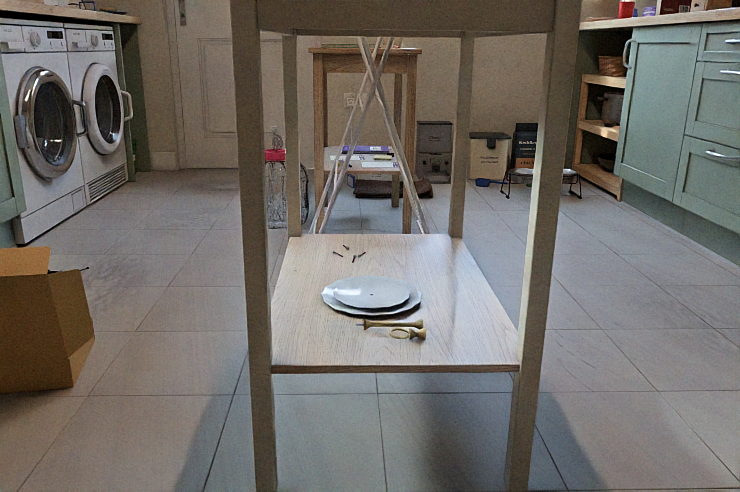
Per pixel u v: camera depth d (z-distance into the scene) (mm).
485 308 1248
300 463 1177
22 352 1369
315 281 1379
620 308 1900
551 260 968
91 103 2901
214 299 1928
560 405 1380
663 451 1227
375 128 3826
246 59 859
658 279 2143
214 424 1295
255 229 935
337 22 856
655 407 1377
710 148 2317
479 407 1369
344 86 3741
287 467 1166
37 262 1295
